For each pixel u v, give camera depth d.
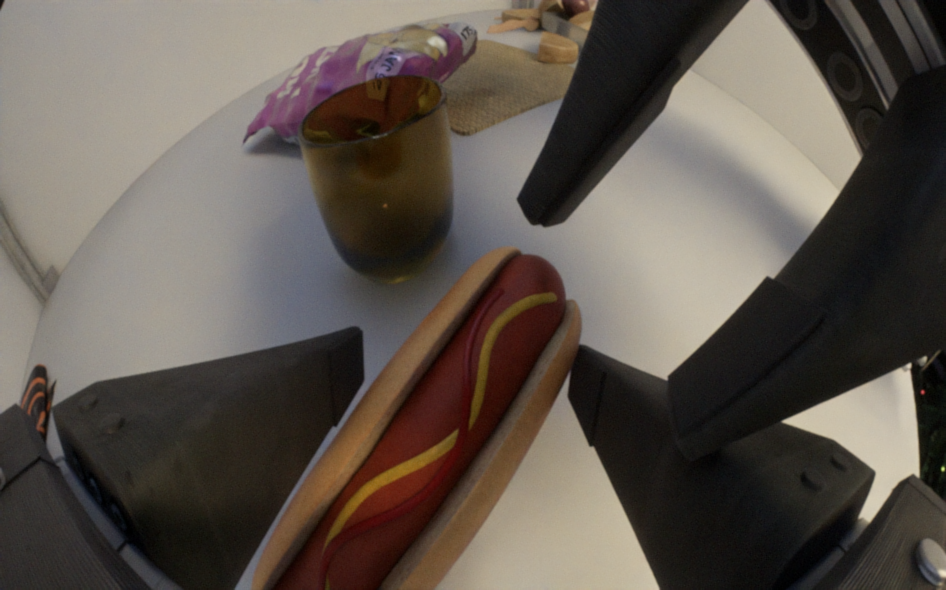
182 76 0.344
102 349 0.146
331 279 0.183
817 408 0.126
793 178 0.318
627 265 0.190
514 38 0.530
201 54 0.353
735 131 0.370
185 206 0.252
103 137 0.240
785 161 0.352
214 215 0.232
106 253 0.229
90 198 0.261
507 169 0.244
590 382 0.082
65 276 0.219
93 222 0.287
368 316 0.169
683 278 0.185
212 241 0.211
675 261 0.193
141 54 0.237
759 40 0.386
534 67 0.397
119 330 0.159
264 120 0.259
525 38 0.535
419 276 0.183
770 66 0.397
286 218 0.219
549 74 0.381
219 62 0.396
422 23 0.659
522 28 0.604
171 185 0.293
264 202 0.234
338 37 0.570
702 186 0.252
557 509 0.118
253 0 0.372
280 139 0.305
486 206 0.218
